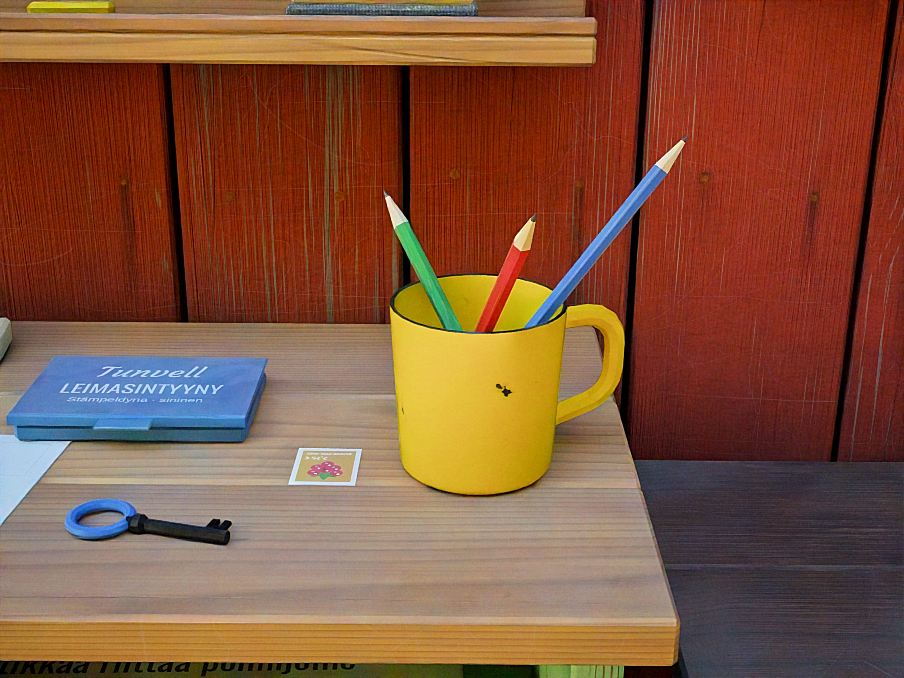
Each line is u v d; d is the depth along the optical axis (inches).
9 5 24.85
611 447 22.27
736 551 25.07
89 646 17.44
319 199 27.03
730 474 28.15
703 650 21.96
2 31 22.87
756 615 22.98
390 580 18.18
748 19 25.63
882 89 26.52
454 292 21.89
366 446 22.23
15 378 24.94
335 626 17.31
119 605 17.53
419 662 17.53
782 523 26.12
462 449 20.09
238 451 22.01
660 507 26.72
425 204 27.07
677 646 17.49
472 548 19.03
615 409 23.79
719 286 27.73
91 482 21.02
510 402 19.81
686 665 21.56
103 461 21.62
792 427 28.99
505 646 17.43
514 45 22.87
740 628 22.59
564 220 27.19
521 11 24.87
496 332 19.25
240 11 24.88
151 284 27.75
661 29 25.71
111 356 26.05
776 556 24.90
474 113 26.34
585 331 27.61
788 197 26.99
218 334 27.26
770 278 27.66
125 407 22.27
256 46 22.88
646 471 28.26
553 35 22.85
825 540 25.50
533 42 22.85
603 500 20.46
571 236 27.32
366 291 27.79
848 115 26.34
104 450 22.01
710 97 26.21
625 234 27.30
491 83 26.11
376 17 22.74
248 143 26.59
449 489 20.47
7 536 19.25
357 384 24.79
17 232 27.32
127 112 26.35
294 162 26.74
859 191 26.94
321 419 23.27
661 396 28.71
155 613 17.36
